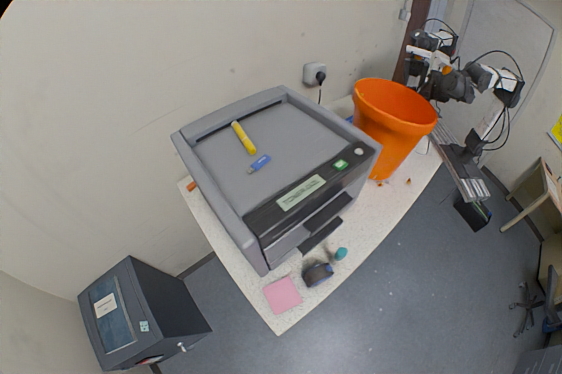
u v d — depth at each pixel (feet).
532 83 2.228
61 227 1.255
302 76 2.346
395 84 1.780
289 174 1.286
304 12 1.612
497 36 2.422
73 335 1.305
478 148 1.810
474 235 4.251
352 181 1.360
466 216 4.451
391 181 2.173
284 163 1.338
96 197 1.491
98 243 1.785
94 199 1.482
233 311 3.509
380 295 3.644
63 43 0.471
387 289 3.703
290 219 1.049
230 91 1.883
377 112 1.418
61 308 1.394
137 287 2.016
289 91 1.709
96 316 1.622
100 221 1.671
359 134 1.373
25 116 0.499
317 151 1.403
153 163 1.818
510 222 3.787
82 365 1.061
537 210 3.699
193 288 3.719
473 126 5.202
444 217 4.614
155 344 1.673
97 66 0.831
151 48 1.061
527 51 1.741
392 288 3.706
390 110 2.025
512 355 1.922
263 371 2.855
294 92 1.699
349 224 1.881
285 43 1.823
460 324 3.005
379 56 2.991
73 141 1.017
